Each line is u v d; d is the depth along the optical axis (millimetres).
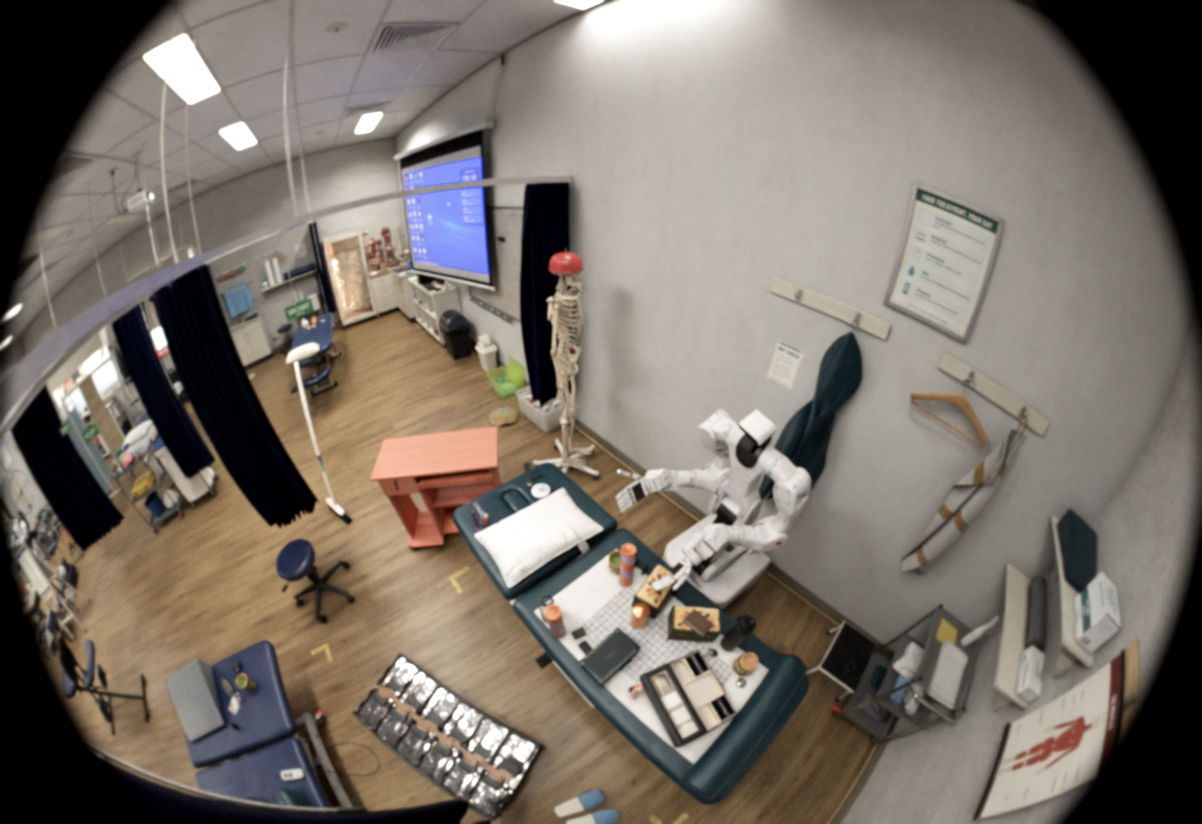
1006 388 828
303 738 1023
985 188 602
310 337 3921
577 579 1538
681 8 1003
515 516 1691
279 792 519
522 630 1962
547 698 1633
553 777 1264
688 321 2046
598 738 1458
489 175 2968
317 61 1123
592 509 1871
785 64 912
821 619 1963
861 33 580
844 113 882
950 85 463
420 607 2002
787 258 1430
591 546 1740
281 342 5227
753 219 1463
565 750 1394
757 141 1237
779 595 2147
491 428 2332
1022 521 840
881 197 970
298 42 766
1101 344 378
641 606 1294
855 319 1230
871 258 1129
